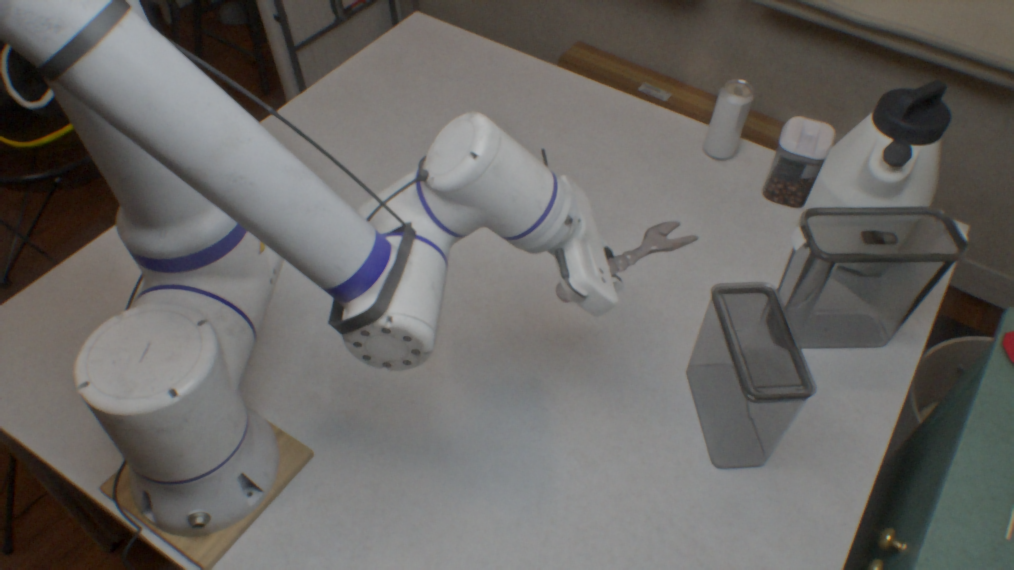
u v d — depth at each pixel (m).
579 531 1.094
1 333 1.283
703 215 1.513
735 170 1.601
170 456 0.936
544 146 1.633
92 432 1.172
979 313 2.344
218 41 3.140
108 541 1.781
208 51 3.093
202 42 3.132
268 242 0.758
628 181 1.570
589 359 1.284
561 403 1.228
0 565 1.778
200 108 0.670
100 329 0.923
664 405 1.232
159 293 0.972
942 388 2.022
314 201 0.749
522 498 1.123
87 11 0.607
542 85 1.771
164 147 0.672
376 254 0.801
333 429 1.186
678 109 2.418
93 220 2.479
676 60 2.487
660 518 1.110
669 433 1.200
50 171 1.918
